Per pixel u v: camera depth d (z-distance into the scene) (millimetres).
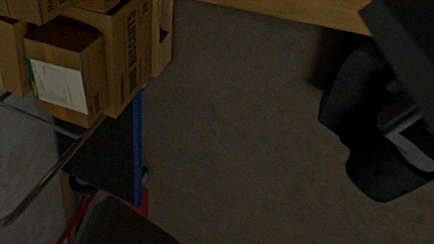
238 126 1522
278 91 1373
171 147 1755
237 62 1407
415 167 895
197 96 1562
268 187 1571
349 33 1174
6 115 1639
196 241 1939
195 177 1757
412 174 882
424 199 1269
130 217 73
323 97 1193
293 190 1516
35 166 1909
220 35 1397
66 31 1115
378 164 930
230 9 1336
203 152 1670
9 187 1755
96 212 73
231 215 1741
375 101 1046
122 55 1175
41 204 2028
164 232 77
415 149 873
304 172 1457
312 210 1509
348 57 1034
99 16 1083
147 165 1888
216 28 1393
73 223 1819
